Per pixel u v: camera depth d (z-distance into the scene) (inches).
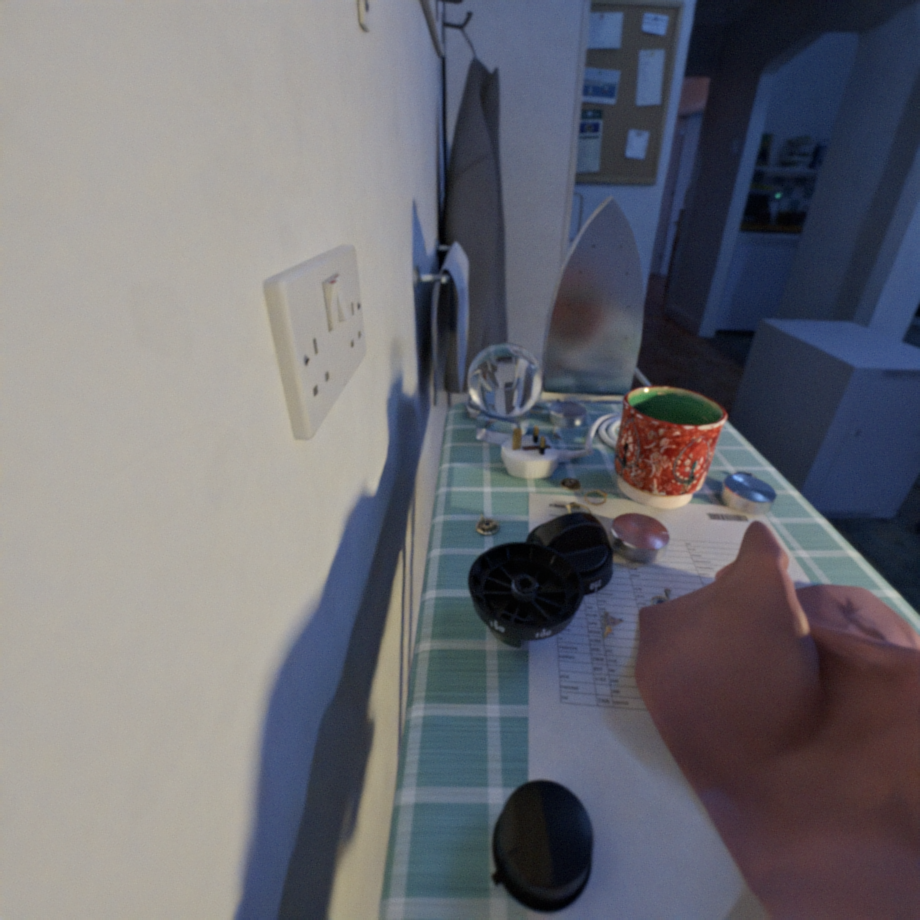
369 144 15.76
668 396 16.73
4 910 3.42
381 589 19.26
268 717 8.48
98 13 4.25
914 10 72.30
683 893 7.03
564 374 23.85
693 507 15.96
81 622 4.32
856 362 58.35
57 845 3.95
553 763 8.81
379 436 18.54
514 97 45.56
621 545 13.68
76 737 4.22
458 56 43.86
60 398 4.08
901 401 59.10
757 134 123.57
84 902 4.21
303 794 10.22
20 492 3.70
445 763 8.81
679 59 61.97
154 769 5.31
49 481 3.97
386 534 20.28
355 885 14.81
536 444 17.88
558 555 11.60
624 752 8.98
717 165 140.16
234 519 7.28
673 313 172.92
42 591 3.90
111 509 4.71
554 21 42.29
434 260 41.07
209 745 6.50
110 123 4.51
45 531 3.93
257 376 8.01
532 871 6.65
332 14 11.31
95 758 4.44
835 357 60.23
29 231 3.70
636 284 21.44
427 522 38.24
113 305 4.68
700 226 152.07
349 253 12.34
